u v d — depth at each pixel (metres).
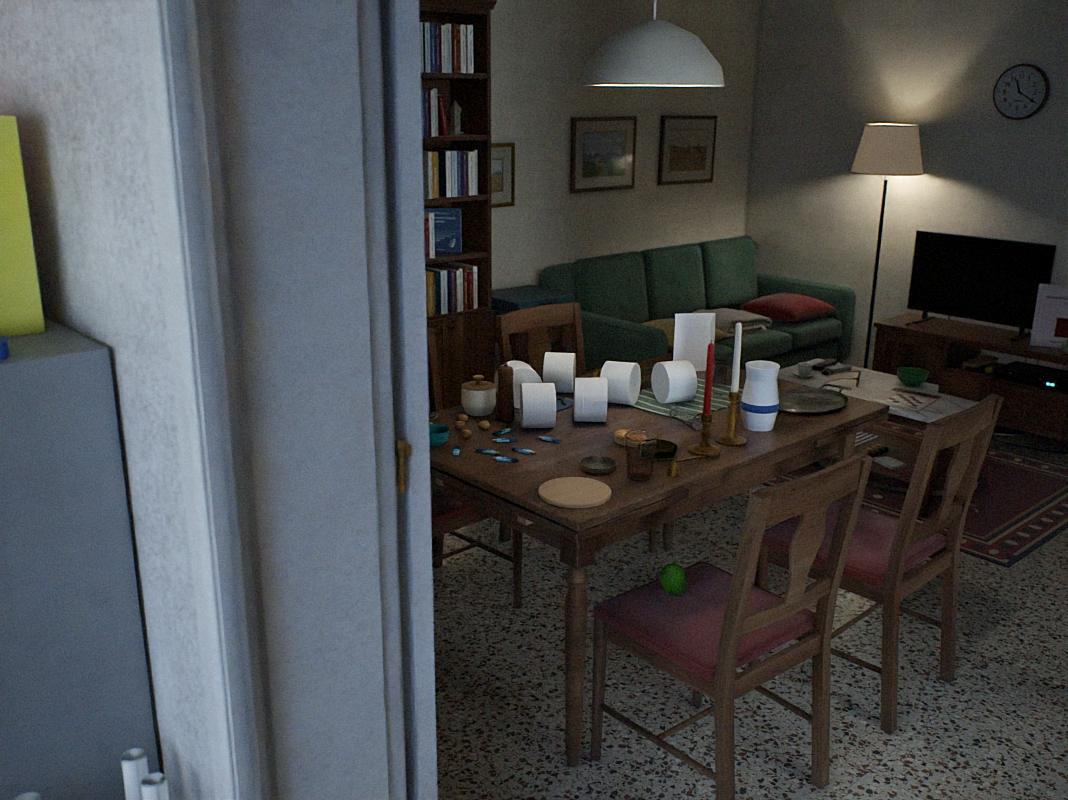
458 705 2.936
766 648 2.405
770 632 2.450
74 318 1.721
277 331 1.437
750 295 6.361
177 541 1.557
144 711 1.777
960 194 5.559
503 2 4.944
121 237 1.488
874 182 5.923
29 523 1.570
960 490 2.915
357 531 1.614
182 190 1.300
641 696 2.986
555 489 2.490
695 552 3.923
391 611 1.717
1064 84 5.063
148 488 1.609
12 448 1.528
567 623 2.543
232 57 1.305
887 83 5.748
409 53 1.503
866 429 5.358
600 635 2.577
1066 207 5.166
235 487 1.415
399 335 1.635
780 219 6.449
